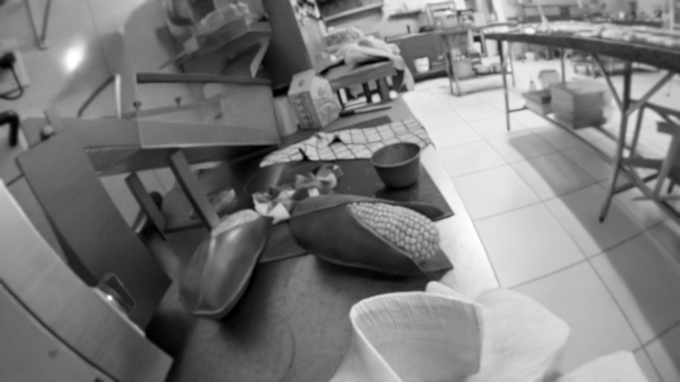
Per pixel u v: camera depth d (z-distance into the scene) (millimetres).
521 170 1425
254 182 471
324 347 159
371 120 579
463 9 3678
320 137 512
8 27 166
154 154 280
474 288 164
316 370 144
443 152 1943
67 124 144
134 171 328
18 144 87
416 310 113
